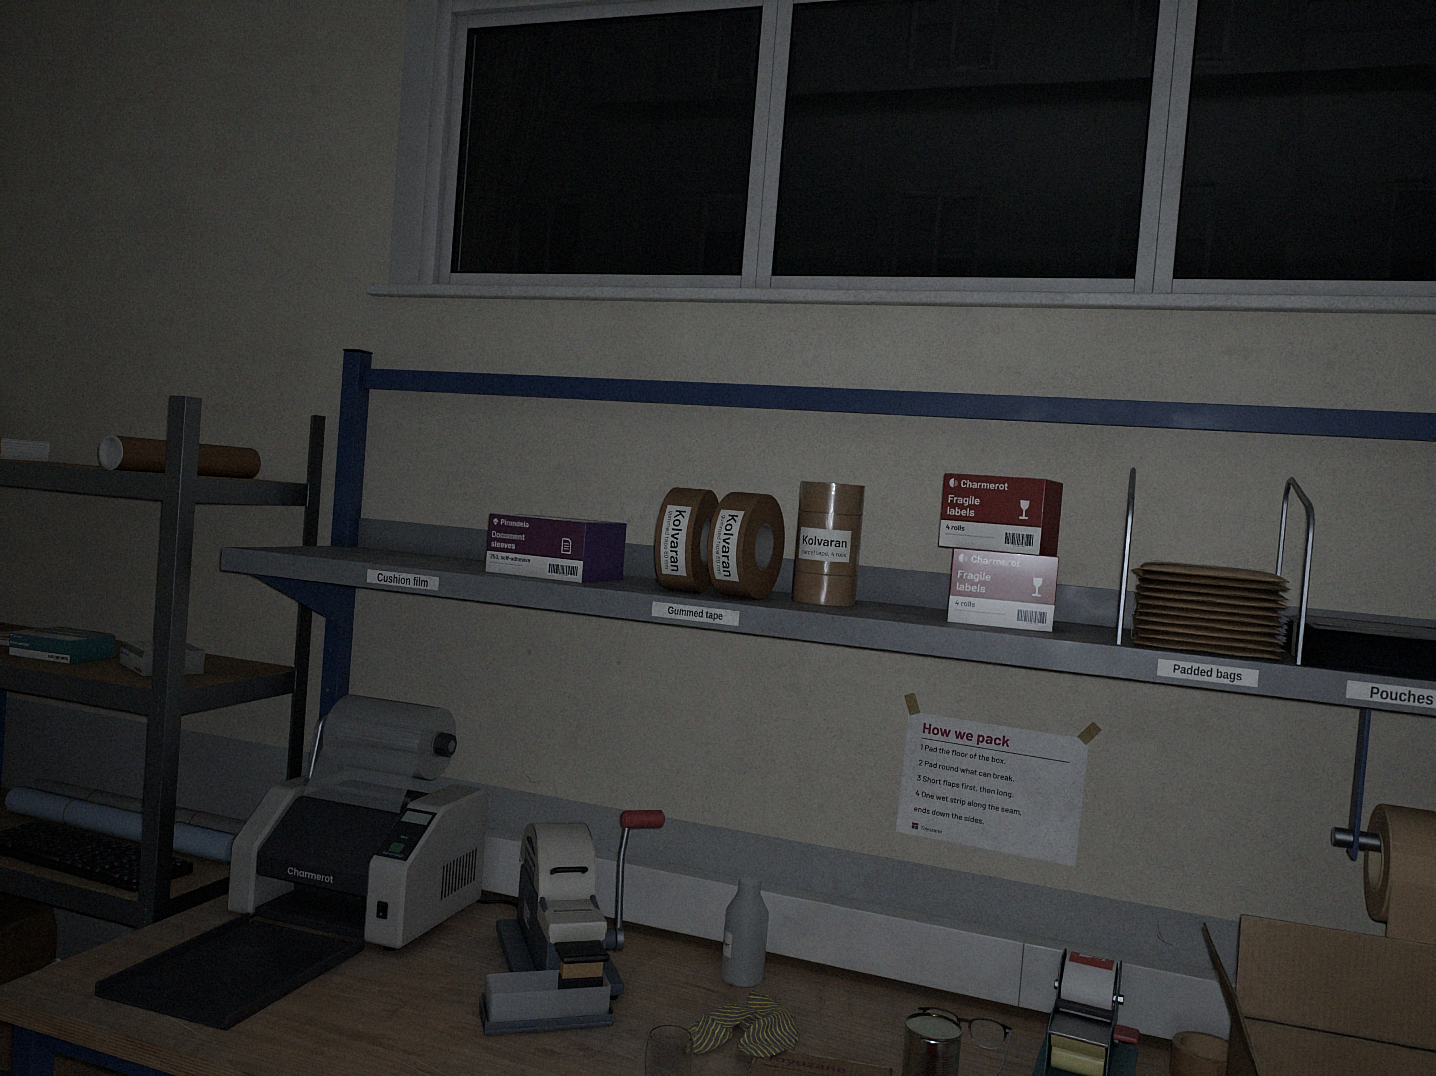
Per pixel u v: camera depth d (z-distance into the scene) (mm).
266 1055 1510
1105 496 1819
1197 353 1772
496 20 2331
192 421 1972
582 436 2132
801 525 1803
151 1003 1617
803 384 1987
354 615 2307
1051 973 1782
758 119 2141
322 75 2330
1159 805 1793
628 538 2101
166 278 2470
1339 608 1707
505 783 2190
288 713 2363
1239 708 1754
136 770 2503
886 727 1939
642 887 2017
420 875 1886
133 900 2001
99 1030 1549
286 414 2363
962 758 1894
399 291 2231
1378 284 1795
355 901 1997
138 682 2035
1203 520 1770
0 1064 2126
